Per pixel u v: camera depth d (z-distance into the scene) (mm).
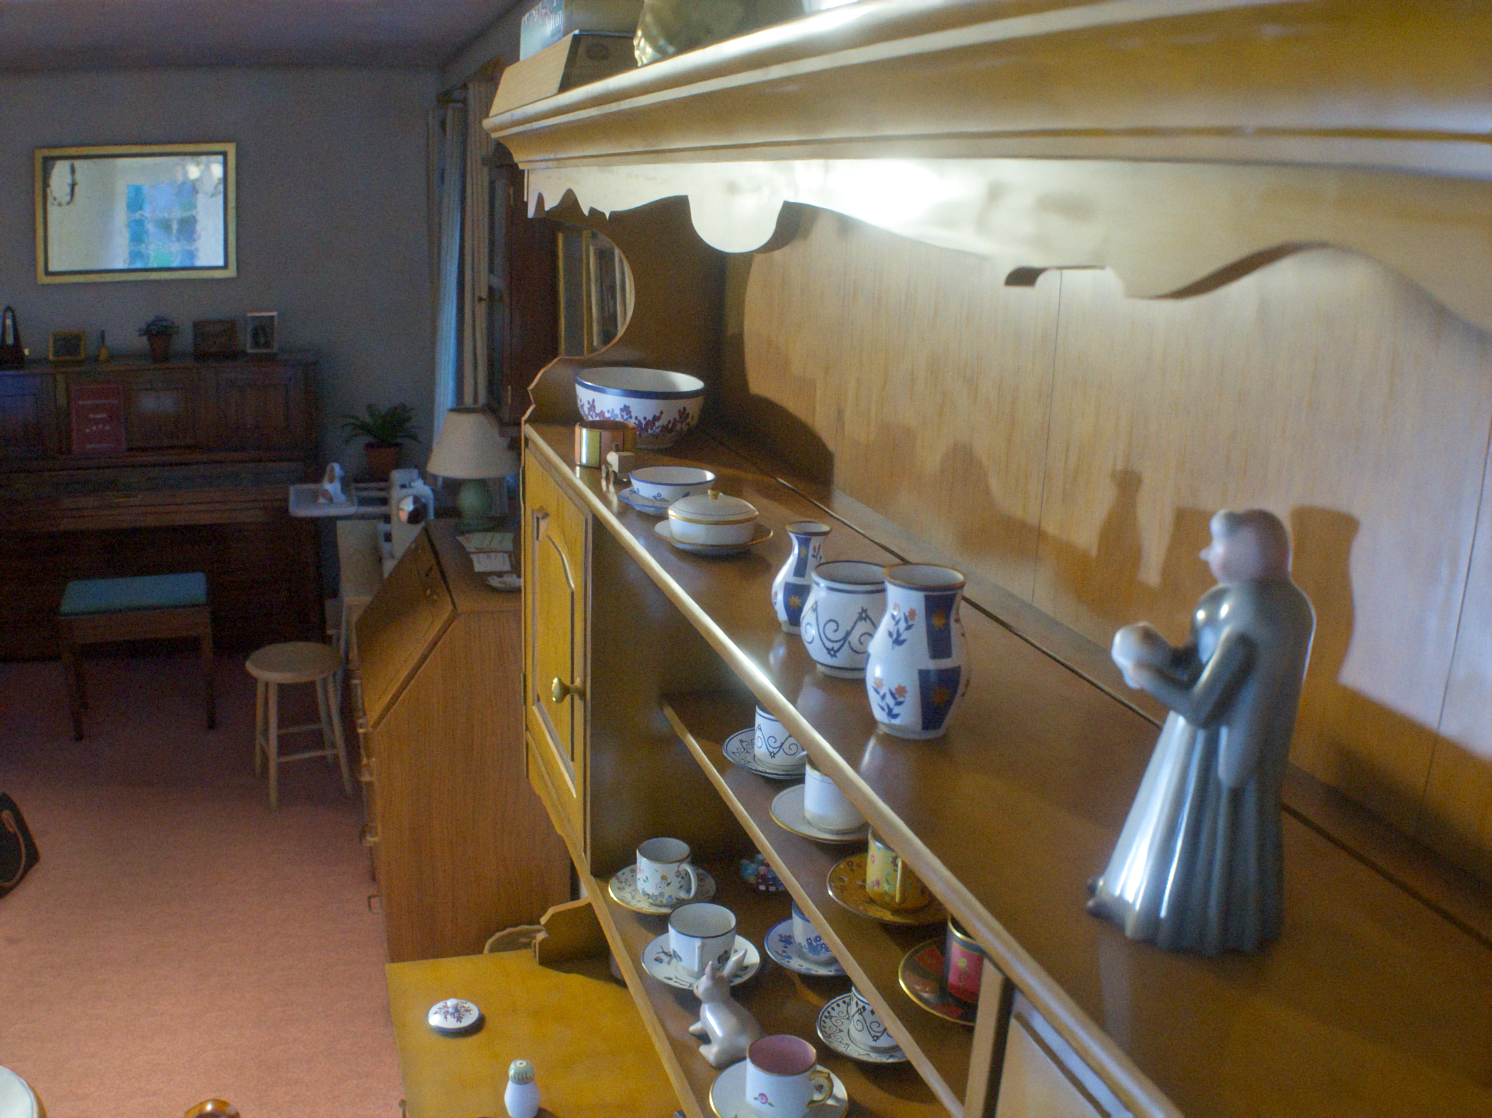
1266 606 527
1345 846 661
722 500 1164
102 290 5109
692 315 1774
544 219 2889
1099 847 655
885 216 656
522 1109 1602
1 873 3383
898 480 1279
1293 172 376
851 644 856
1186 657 565
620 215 1240
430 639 2843
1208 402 826
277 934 3366
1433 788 652
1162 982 536
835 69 609
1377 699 693
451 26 3947
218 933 3342
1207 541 835
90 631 4358
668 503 1280
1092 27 406
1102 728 808
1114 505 935
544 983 1916
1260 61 355
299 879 3653
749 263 1664
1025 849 652
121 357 5098
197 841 3815
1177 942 562
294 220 5292
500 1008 1846
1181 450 856
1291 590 538
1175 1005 519
